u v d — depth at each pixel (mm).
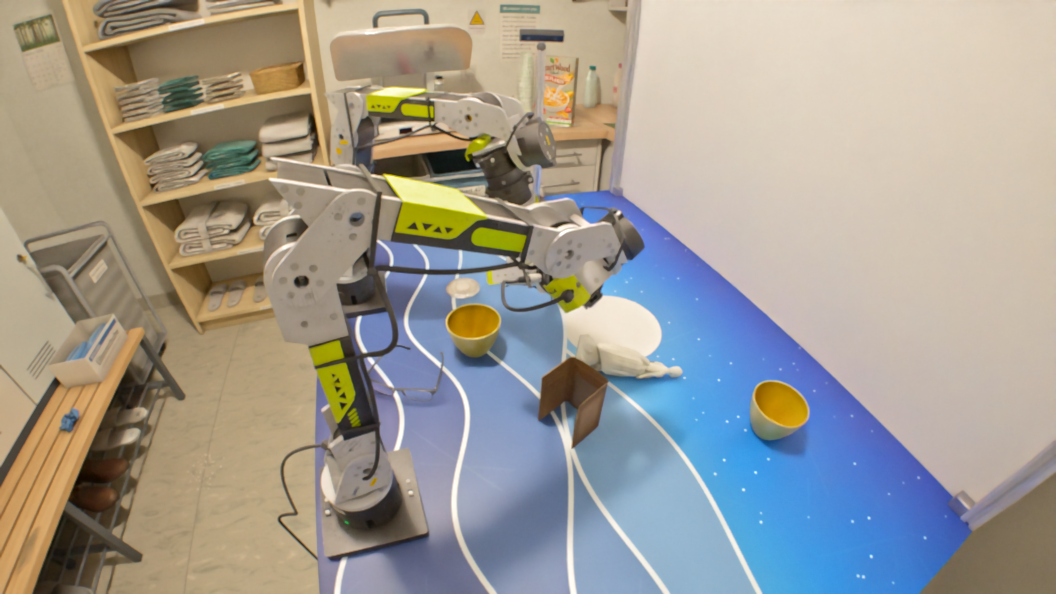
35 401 970
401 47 1579
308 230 270
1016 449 402
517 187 608
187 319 2057
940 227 491
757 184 852
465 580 458
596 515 534
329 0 1611
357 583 443
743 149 867
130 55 1381
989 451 441
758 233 880
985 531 589
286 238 288
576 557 485
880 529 475
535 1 1919
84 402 1040
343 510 454
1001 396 424
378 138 1634
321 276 293
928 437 542
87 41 1085
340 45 1472
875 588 408
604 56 2215
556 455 614
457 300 921
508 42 2009
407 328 841
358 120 609
